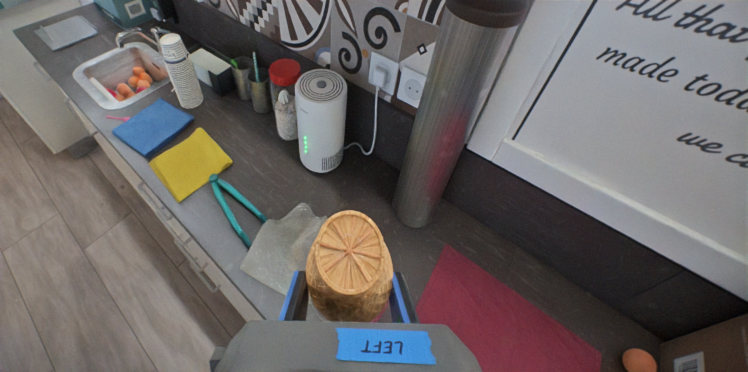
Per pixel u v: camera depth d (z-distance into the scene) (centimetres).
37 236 174.2
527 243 72.8
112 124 99.6
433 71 51.9
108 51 127.4
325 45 86.0
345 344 11.7
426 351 11.3
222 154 90.5
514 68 54.2
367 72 80.9
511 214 71.5
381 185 86.4
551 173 59.5
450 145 57.5
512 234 74.4
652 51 42.7
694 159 45.6
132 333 144.2
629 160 51.2
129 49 129.8
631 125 48.6
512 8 41.2
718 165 44.2
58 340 141.6
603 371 59.1
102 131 97.4
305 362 11.1
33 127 183.5
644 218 52.8
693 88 41.9
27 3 159.3
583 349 61.3
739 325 49.8
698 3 37.8
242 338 12.2
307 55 93.4
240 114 104.2
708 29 38.4
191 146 93.3
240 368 10.9
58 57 123.6
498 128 62.0
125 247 171.3
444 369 10.6
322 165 85.6
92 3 155.6
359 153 94.0
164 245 172.6
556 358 60.2
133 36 135.7
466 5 41.9
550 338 62.4
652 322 62.3
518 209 69.6
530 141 60.6
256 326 12.7
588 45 47.0
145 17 143.9
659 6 40.1
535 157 60.1
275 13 93.2
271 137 97.5
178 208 80.0
